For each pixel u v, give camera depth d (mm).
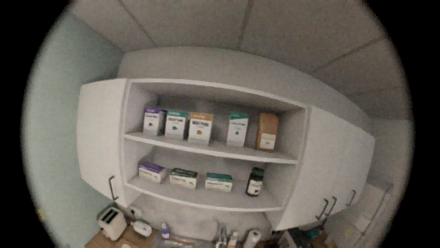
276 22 347
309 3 164
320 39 318
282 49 537
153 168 517
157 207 753
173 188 509
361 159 412
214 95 529
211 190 557
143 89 495
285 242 610
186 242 724
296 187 410
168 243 663
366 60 200
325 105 709
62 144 269
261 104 542
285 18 302
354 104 707
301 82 696
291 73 691
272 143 537
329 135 394
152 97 601
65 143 294
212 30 502
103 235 412
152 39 561
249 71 691
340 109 712
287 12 263
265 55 658
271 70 690
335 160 405
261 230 781
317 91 700
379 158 521
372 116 661
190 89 471
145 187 448
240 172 731
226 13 362
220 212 756
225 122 706
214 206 432
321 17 195
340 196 428
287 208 418
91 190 484
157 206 752
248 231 778
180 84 410
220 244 752
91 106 373
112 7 185
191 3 304
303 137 413
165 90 523
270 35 453
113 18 262
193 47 673
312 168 404
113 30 358
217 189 558
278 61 677
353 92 559
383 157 447
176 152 718
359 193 442
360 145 403
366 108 621
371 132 730
